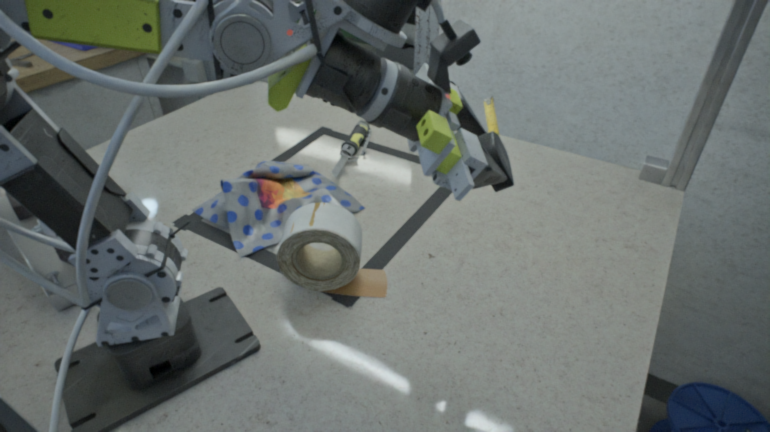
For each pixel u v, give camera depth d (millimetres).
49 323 640
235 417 532
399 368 583
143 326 516
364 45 4423
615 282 700
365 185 908
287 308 660
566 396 552
